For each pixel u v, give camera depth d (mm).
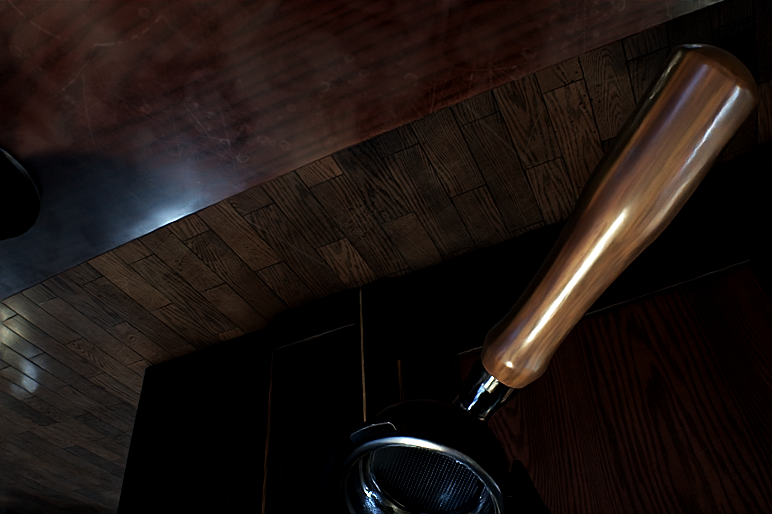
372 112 248
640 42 928
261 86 236
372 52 228
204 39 218
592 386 987
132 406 1699
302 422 1184
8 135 242
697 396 896
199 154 258
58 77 224
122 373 1563
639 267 1071
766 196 1036
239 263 1263
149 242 1200
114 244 296
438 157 1085
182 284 1303
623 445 903
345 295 1339
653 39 924
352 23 218
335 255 1263
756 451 805
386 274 1319
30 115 236
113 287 1297
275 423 1208
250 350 1413
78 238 291
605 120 1042
